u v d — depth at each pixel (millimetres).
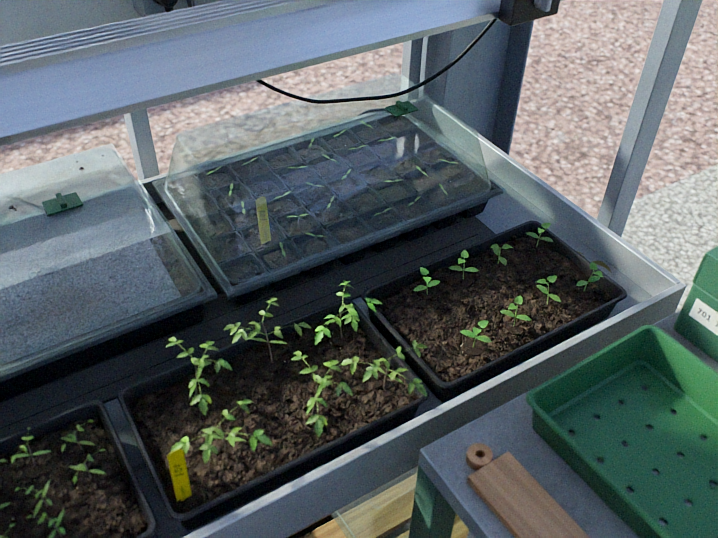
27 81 765
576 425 842
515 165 1361
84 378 1019
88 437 902
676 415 855
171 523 863
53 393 998
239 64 856
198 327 1096
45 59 775
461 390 1003
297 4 897
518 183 1371
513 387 999
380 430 945
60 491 849
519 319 1068
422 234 1265
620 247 1198
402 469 965
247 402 857
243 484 862
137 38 815
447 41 1429
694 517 757
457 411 950
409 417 967
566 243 1268
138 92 806
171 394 959
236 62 855
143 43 822
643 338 896
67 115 774
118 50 811
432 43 1474
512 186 1390
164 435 908
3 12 1076
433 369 995
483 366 983
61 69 780
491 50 1575
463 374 993
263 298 1144
